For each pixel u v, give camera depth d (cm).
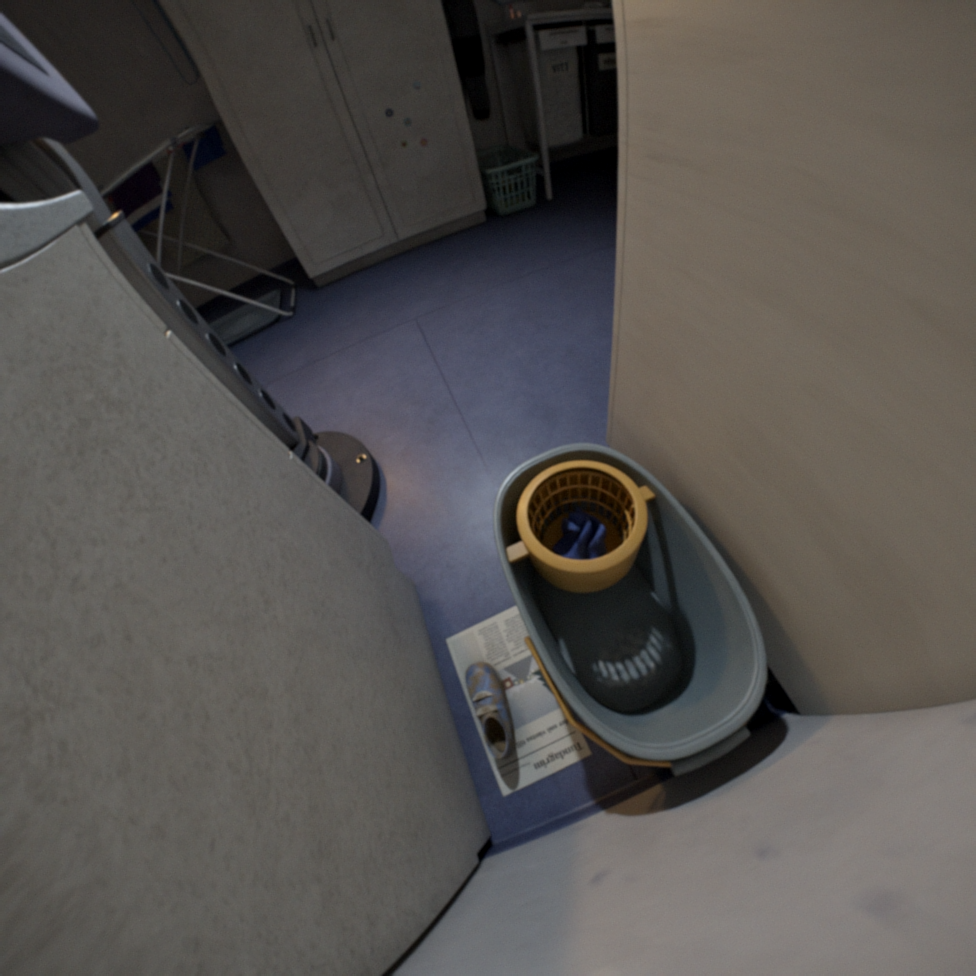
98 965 8.4
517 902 29.7
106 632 16.4
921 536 22.4
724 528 47.9
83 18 88.3
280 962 13.4
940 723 21.0
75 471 17.8
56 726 10.8
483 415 105.1
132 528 21.0
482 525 85.8
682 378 43.0
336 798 27.9
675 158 28.2
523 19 114.7
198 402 33.1
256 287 206.7
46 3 86.4
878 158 14.3
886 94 11.6
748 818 26.9
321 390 128.2
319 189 142.8
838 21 11.5
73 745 11.2
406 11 96.3
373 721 39.6
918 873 10.2
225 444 35.2
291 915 17.0
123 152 115.3
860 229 18.0
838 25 11.6
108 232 41.6
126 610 18.3
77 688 13.2
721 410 38.9
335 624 41.7
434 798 43.6
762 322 28.8
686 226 31.4
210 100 121.0
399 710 46.8
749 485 39.6
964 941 8.1
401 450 103.9
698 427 44.2
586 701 46.6
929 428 19.3
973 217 11.4
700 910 17.7
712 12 15.9
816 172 18.4
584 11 113.0
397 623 60.5
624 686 62.4
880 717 30.0
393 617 60.0
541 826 53.3
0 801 8.0
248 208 173.8
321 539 47.7
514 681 66.5
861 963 8.5
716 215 27.7
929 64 10.2
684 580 56.5
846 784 22.8
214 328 186.0
